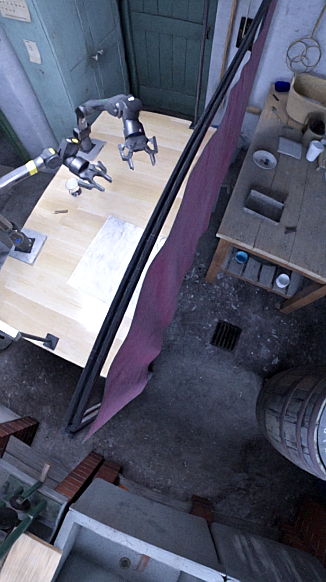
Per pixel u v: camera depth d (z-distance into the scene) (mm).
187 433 1808
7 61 1279
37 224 1280
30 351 1957
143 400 1872
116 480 1602
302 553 1211
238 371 1927
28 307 1166
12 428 1473
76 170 955
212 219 2251
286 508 1631
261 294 2079
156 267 435
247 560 1009
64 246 1245
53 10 1111
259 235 1289
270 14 696
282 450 1311
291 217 1320
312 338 1985
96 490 1206
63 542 902
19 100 1498
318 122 1294
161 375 1921
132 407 1859
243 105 855
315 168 1419
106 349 357
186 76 2131
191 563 883
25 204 2316
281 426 1279
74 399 338
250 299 2069
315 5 1175
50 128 1938
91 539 1221
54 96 1567
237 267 1925
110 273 1207
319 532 1330
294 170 1408
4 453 1369
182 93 2346
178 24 1664
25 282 1198
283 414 1289
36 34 1151
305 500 1587
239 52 554
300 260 1256
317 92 1483
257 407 1783
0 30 1181
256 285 2098
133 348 454
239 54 556
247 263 1933
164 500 1565
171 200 418
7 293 1183
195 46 1807
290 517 1610
